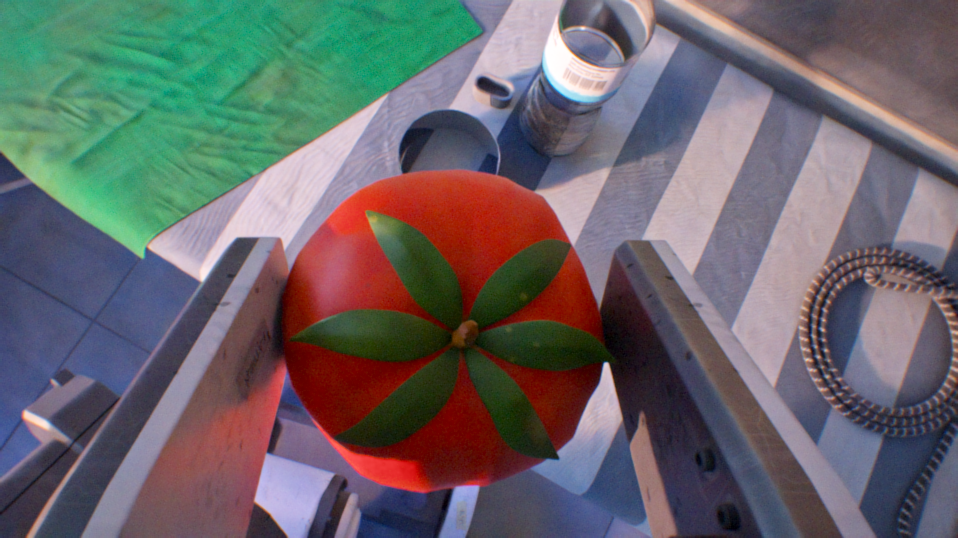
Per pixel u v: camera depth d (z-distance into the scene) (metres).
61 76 0.451
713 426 0.061
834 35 0.461
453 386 0.081
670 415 0.071
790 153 0.497
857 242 0.486
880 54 0.461
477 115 0.478
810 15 0.463
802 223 0.485
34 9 0.460
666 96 0.498
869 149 0.507
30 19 0.459
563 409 0.087
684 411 0.067
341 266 0.081
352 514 0.654
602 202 0.473
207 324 0.071
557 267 0.084
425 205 0.084
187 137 0.451
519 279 0.081
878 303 0.477
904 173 0.504
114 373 1.199
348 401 0.081
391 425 0.078
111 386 1.193
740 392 0.063
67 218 1.253
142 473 0.051
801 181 0.493
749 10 0.466
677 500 0.069
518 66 0.491
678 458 0.069
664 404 0.073
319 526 0.606
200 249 0.436
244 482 0.076
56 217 1.252
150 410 0.058
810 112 0.510
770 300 0.469
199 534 0.062
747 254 0.475
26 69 0.450
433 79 0.481
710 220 0.478
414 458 0.081
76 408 0.219
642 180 0.480
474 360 0.083
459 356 0.083
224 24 0.473
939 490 0.450
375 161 0.462
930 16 0.473
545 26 0.501
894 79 0.460
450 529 1.019
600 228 0.468
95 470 0.051
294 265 0.089
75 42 0.458
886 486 0.447
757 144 0.496
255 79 0.466
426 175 0.092
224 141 0.453
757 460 0.055
